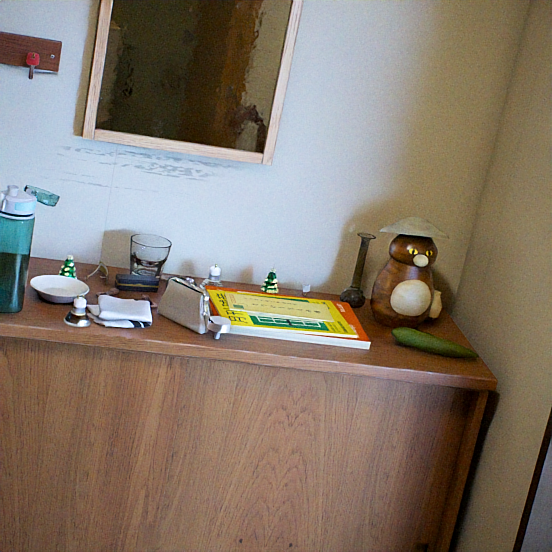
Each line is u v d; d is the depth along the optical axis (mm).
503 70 2768
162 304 2547
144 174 2733
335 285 2878
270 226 2811
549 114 2545
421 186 2829
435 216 2857
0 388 2437
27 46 2600
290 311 2639
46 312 2464
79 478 2522
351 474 2628
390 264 2713
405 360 2568
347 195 2812
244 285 2817
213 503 2606
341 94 2736
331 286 2878
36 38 2598
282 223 2813
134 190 2742
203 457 2569
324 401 2565
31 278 2621
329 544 2675
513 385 2544
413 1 2692
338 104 2742
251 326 2526
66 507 2538
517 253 2609
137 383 2473
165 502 2590
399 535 2691
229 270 2831
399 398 2586
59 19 2604
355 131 2767
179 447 2554
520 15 2734
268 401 2548
